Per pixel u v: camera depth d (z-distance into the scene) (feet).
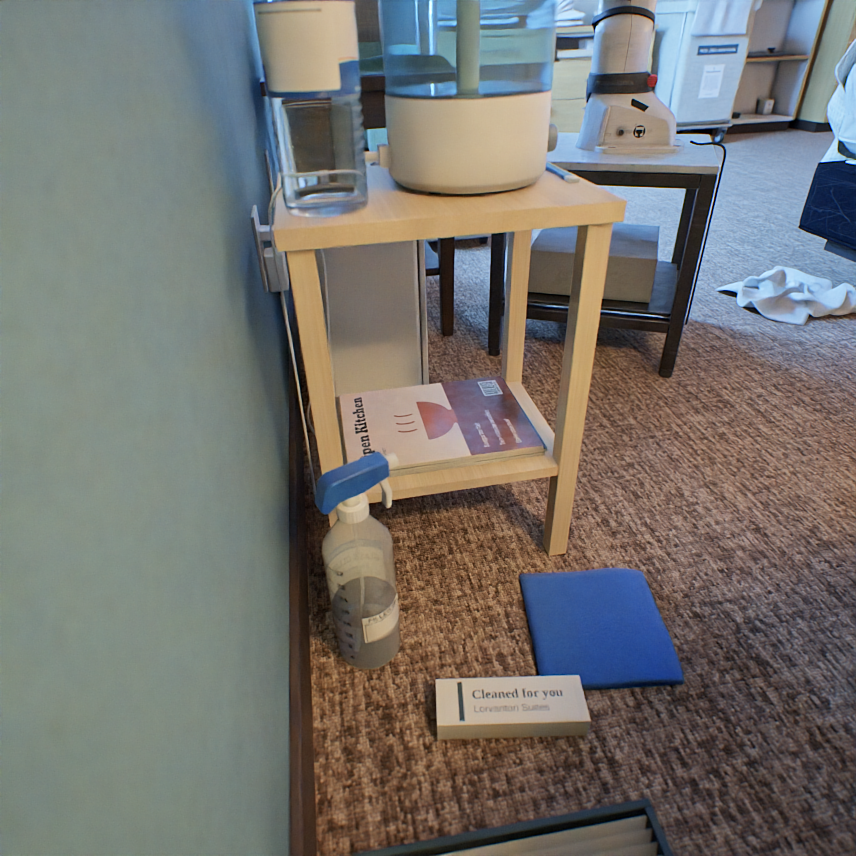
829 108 5.145
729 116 12.122
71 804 0.549
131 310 0.903
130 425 0.834
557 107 11.935
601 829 1.885
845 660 2.426
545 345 4.899
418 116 1.984
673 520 3.137
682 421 3.908
